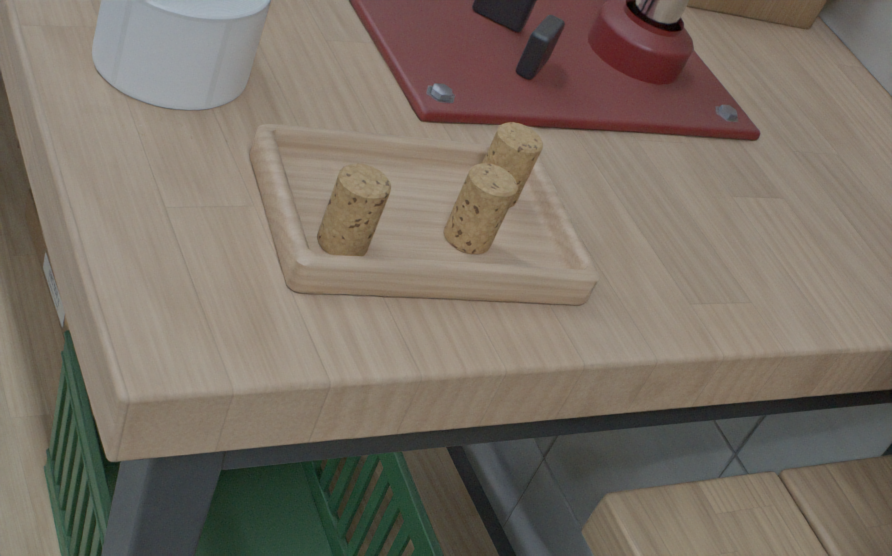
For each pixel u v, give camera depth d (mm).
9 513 1221
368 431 561
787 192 764
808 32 944
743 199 739
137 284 520
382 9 719
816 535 703
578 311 612
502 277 580
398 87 685
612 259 650
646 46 756
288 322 537
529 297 597
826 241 743
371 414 552
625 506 656
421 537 1138
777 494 705
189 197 566
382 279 557
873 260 750
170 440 510
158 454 514
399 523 1393
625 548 647
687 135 762
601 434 1358
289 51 671
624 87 759
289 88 648
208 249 548
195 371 501
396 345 552
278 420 529
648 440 1291
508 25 752
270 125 588
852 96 895
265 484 1350
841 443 1065
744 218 725
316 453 589
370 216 546
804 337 669
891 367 714
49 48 601
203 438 518
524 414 601
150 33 570
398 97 678
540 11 786
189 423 506
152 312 513
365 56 694
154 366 495
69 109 576
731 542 667
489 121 687
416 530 1146
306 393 522
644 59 761
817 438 1089
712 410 706
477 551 1408
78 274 518
